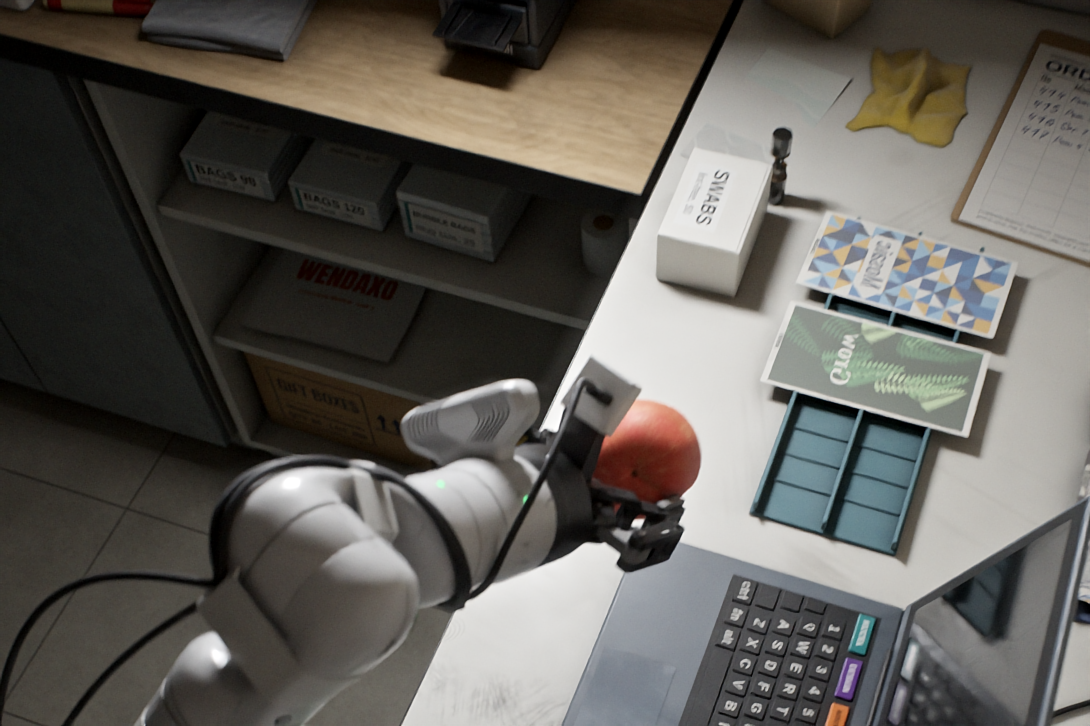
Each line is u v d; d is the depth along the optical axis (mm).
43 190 1702
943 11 1427
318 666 595
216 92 1394
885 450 1139
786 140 1219
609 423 771
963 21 1418
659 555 837
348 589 588
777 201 1286
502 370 1881
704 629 1044
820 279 1222
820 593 1058
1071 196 1284
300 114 1377
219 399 2077
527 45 1368
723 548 1101
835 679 1020
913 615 1021
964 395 1153
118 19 1445
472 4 1344
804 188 1302
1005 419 1160
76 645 2083
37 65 1460
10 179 1707
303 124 1388
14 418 2305
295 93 1382
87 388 2144
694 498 1126
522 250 1644
